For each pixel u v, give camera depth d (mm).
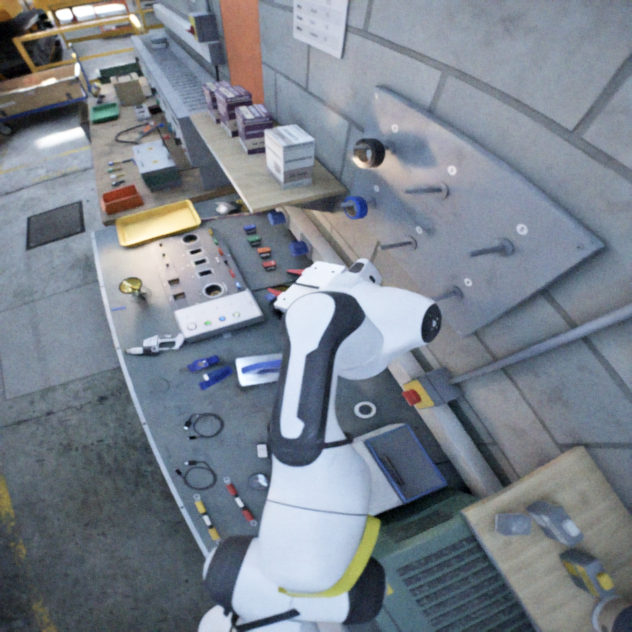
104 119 1805
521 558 335
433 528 591
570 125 262
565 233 316
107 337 1972
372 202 653
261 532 301
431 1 294
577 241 307
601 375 358
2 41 3000
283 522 289
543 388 467
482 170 376
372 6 370
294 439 319
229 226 1327
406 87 423
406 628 454
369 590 287
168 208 1340
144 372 1002
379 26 386
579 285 345
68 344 1931
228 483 833
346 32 451
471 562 522
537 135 299
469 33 286
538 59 246
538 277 378
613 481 379
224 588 289
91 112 1826
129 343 1050
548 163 307
